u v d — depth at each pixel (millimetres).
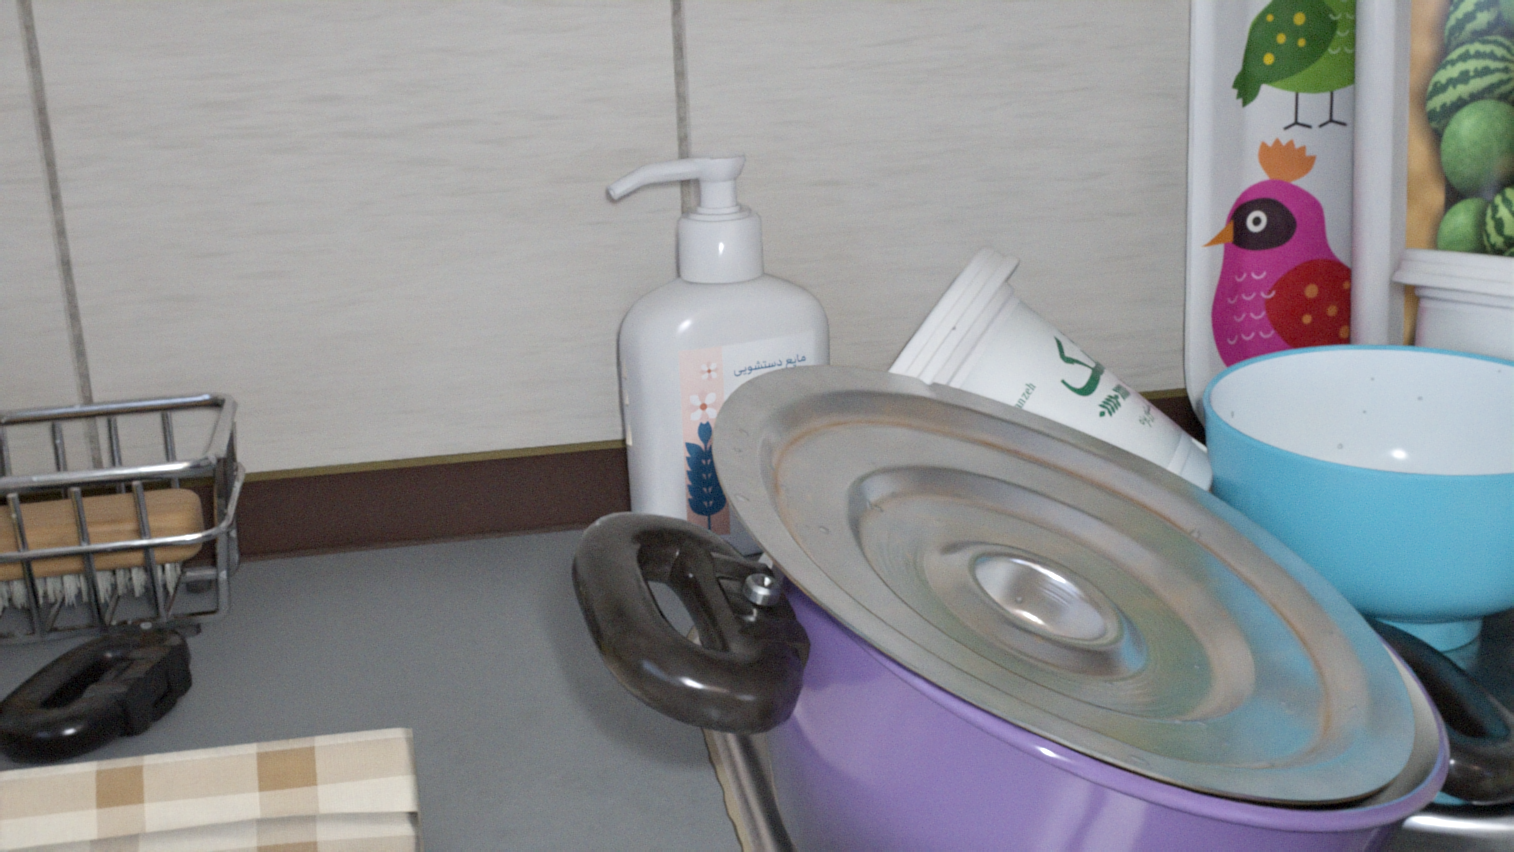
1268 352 819
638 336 704
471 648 658
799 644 426
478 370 770
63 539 666
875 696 413
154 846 500
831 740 427
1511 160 783
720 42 748
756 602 435
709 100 754
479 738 590
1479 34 769
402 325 759
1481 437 629
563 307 768
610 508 778
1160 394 824
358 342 758
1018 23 767
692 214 708
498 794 554
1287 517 555
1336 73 790
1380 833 418
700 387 704
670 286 718
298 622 688
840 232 780
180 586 728
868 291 790
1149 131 790
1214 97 766
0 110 708
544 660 646
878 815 421
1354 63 791
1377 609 555
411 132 737
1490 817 494
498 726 597
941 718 401
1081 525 529
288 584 725
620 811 541
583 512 776
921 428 538
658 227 766
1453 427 635
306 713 613
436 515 768
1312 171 800
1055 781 393
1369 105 752
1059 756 389
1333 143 799
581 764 570
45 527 666
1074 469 550
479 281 759
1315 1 780
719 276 705
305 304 750
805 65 757
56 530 666
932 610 455
